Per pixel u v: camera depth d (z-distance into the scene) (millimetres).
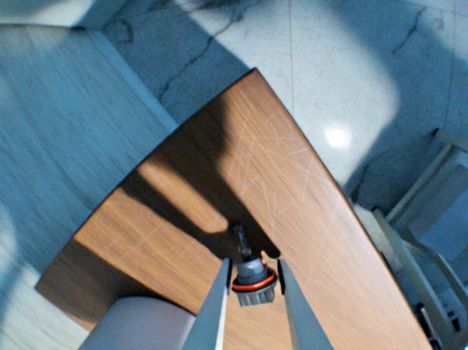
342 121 831
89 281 197
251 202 154
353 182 948
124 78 660
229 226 163
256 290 145
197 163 141
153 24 650
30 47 351
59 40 450
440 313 514
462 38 659
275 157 140
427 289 589
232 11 648
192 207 156
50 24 412
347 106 805
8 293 189
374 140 864
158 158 139
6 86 279
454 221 746
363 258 180
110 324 163
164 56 708
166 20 648
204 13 646
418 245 925
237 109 126
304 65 739
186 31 672
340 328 229
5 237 217
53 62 413
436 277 1256
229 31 680
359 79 758
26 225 255
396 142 867
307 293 198
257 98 124
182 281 191
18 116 296
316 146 876
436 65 719
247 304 151
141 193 150
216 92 777
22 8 283
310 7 645
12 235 228
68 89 438
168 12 635
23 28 335
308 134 854
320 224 163
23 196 267
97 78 552
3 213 226
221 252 175
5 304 178
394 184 954
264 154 139
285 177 146
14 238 230
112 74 624
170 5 624
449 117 811
